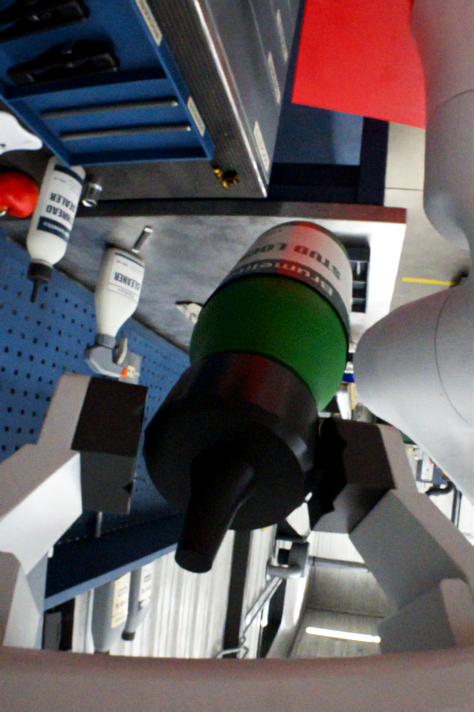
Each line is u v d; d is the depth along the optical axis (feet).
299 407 0.257
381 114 1.654
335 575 30.841
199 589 7.296
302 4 2.992
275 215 2.177
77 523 3.578
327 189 2.270
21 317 2.727
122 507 0.245
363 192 2.223
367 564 0.285
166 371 5.075
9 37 1.005
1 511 0.167
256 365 0.260
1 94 1.283
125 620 3.486
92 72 1.163
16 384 2.754
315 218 2.151
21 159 1.770
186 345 5.386
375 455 0.270
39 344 2.937
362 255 2.387
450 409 0.988
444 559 0.234
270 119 1.896
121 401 0.231
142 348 4.450
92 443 0.208
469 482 1.082
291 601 21.313
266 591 13.916
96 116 1.475
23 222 2.398
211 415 0.229
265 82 1.739
